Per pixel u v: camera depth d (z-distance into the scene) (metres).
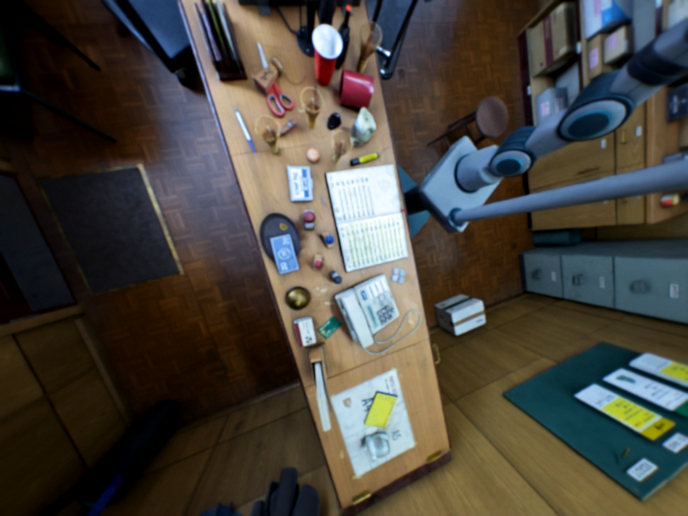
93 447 1.112
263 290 1.488
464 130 1.767
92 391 1.175
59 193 1.154
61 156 1.144
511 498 0.711
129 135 1.208
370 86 0.538
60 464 0.975
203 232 1.355
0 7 0.771
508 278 2.069
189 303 1.377
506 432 0.914
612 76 0.387
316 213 0.614
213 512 0.865
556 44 1.583
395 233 0.666
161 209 1.284
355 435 0.728
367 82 0.533
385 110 0.636
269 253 0.580
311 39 0.545
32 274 1.059
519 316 1.751
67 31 1.099
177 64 1.106
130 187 1.231
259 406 1.447
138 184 1.239
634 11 1.383
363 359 0.705
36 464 0.904
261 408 1.423
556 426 0.878
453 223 0.770
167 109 1.240
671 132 1.253
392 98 1.580
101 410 1.193
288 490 0.771
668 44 0.303
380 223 0.648
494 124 1.316
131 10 0.834
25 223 1.086
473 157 0.697
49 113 1.114
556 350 1.297
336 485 0.730
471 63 1.718
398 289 0.711
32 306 1.026
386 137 0.644
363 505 0.768
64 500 0.869
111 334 1.286
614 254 1.461
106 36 1.139
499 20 1.743
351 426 0.720
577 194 0.413
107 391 1.249
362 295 0.623
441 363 1.429
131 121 1.204
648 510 0.618
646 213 1.311
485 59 1.747
